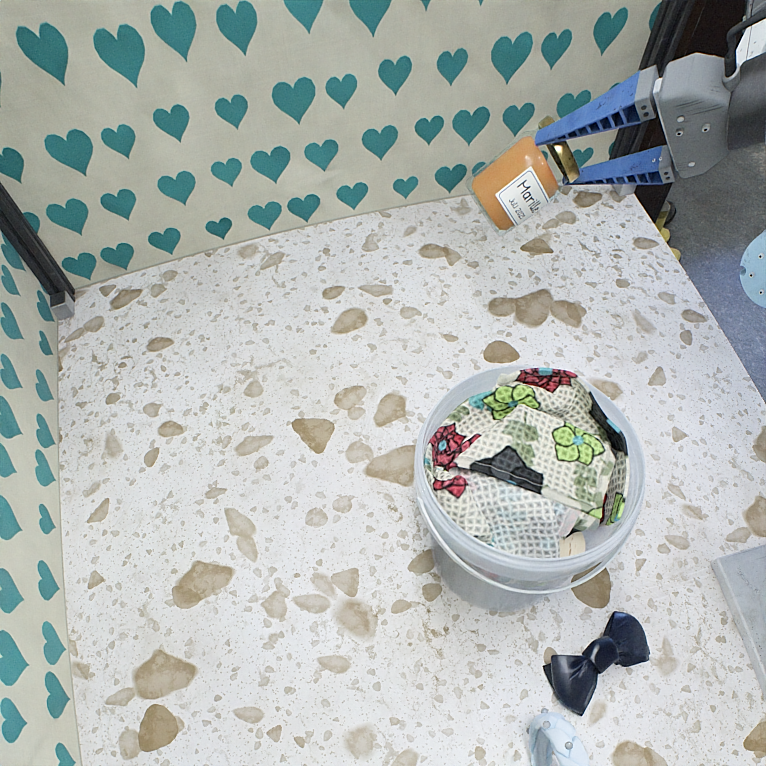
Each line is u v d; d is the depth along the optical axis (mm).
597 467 477
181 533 654
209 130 630
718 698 576
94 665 613
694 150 447
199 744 584
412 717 585
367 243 781
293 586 630
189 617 624
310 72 599
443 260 765
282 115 635
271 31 556
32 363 665
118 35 531
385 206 796
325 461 673
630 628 569
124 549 652
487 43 614
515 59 636
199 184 690
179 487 672
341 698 593
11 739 472
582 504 472
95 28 523
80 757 581
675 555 624
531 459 473
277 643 612
